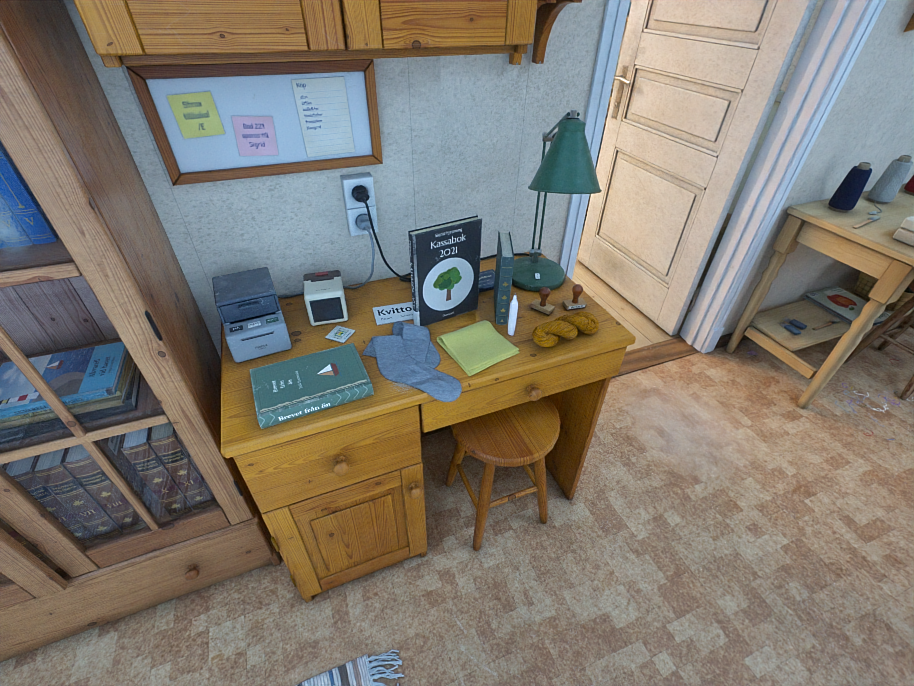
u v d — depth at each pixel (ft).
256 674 3.835
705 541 4.790
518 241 4.532
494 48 2.665
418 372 3.156
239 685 3.777
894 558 4.704
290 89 2.997
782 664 3.963
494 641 4.042
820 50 4.784
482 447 3.866
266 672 3.846
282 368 3.037
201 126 2.933
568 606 4.274
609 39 3.628
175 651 3.956
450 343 3.380
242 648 3.977
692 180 6.392
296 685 3.764
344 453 3.096
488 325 3.544
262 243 3.588
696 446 5.748
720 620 4.214
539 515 4.844
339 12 2.206
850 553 4.731
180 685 3.775
